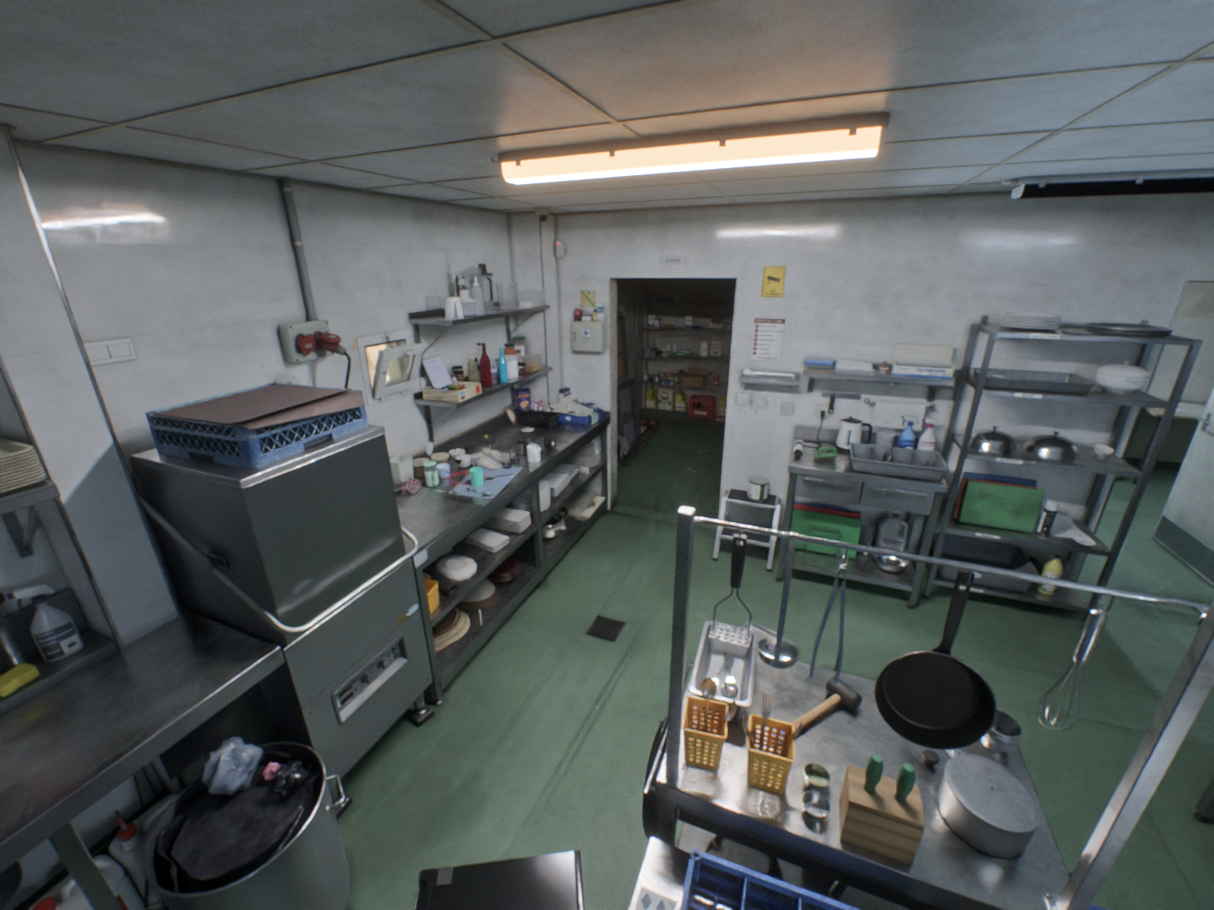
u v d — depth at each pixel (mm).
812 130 1426
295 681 1757
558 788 2172
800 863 1266
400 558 2074
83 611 1733
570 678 2758
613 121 1412
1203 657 745
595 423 4102
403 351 2827
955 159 1967
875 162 2029
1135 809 855
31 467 1379
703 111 1330
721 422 6636
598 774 2231
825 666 2815
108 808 1889
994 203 2893
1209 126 1455
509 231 3858
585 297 4057
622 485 5166
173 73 1009
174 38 856
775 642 1182
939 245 3059
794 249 3372
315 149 1696
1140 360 2844
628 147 1630
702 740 1268
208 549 1717
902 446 3393
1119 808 869
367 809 2090
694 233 3583
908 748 1349
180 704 1484
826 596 3409
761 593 3450
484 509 2719
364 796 2143
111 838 1905
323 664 1860
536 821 2042
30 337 1413
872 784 1094
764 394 3762
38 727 1405
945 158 1949
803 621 3174
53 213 1560
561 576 3667
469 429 3699
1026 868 1070
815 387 3606
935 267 3103
